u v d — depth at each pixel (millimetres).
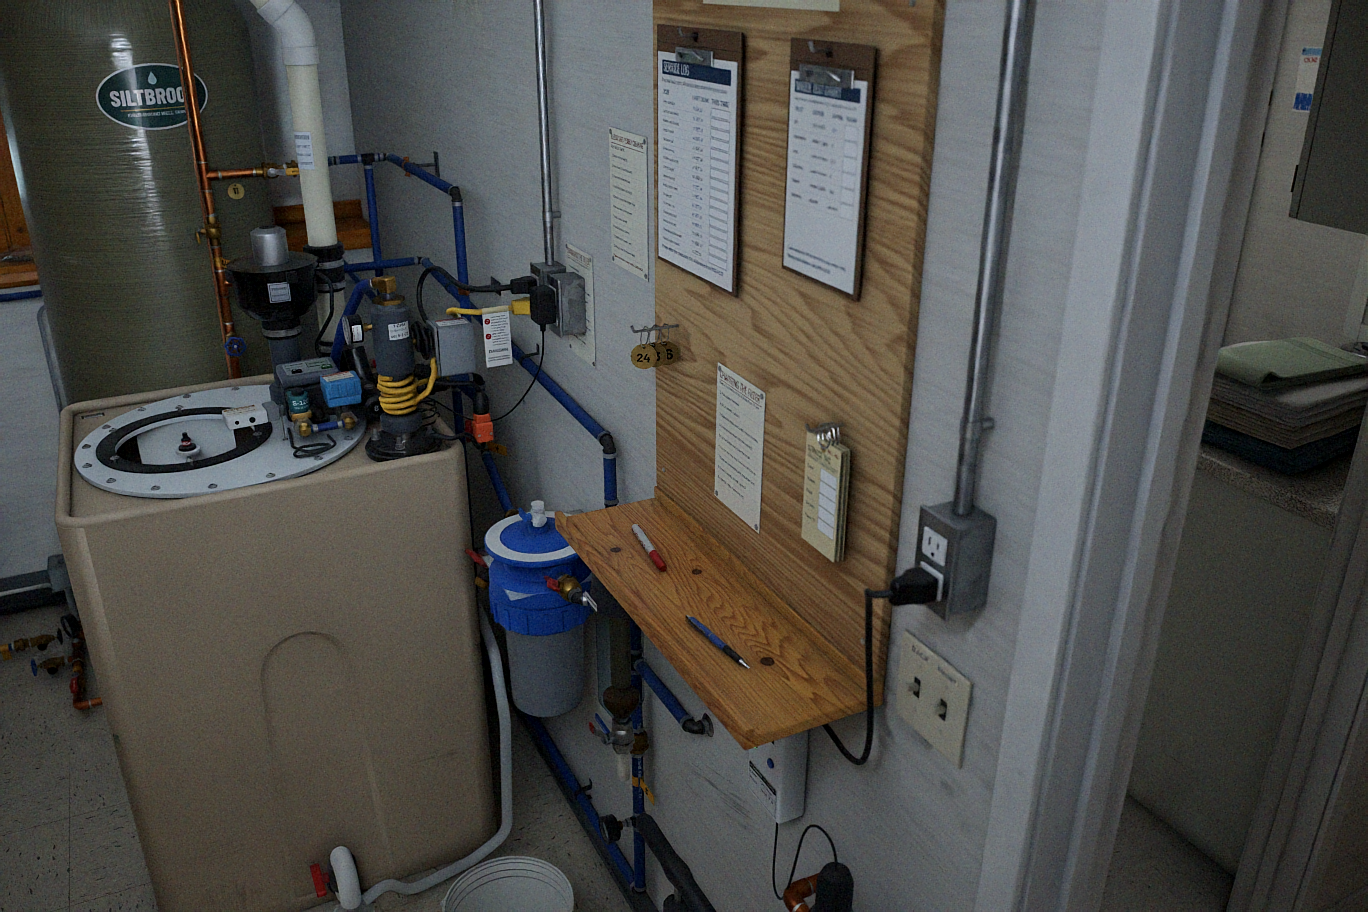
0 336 3158
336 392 2154
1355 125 1889
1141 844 2514
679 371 1624
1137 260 860
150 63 2505
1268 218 3945
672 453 1701
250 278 2151
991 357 1034
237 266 2185
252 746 2133
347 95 3538
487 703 3004
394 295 2032
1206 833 2468
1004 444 1039
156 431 2272
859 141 1112
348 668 2173
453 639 2252
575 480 2188
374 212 2862
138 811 2085
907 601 1076
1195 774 2468
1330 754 1999
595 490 2093
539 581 2037
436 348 2085
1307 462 2199
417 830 2388
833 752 1445
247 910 2265
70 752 2795
